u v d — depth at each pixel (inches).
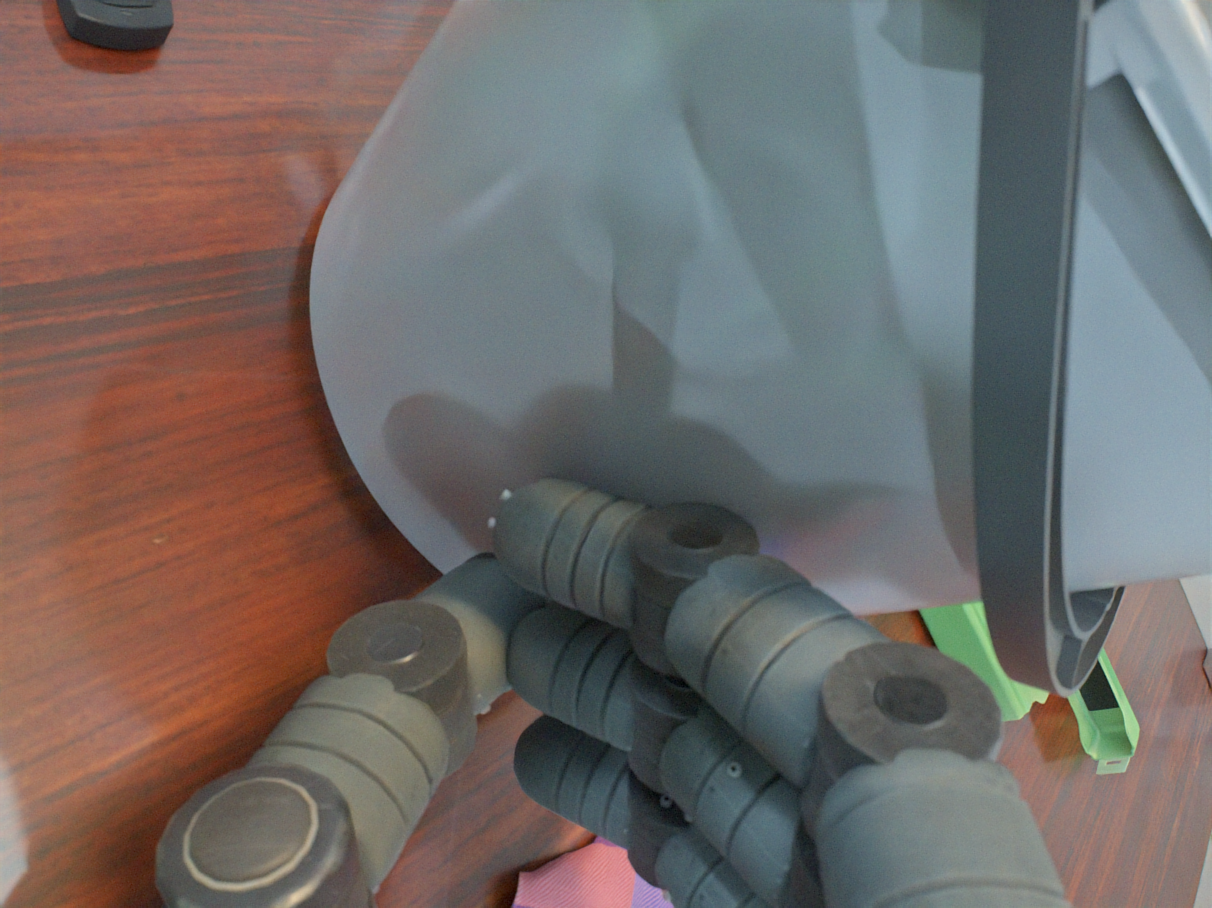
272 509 10.23
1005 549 4.90
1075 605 8.54
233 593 9.63
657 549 6.74
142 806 8.36
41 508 8.60
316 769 6.52
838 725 5.16
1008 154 3.70
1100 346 4.83
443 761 7.43
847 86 4.89
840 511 6.91
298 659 9.88
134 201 10.23
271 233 11.35
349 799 6.46
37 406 8.86
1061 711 21.97
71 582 8.58
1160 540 6.06
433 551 10.74
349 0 13.52
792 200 5.42
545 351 7.54
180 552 9.39
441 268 8.24
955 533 6.66
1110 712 22.49
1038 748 20.57
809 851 6.03
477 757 10.96
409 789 6.92
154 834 8.35
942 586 7.69
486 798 10.86
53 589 8.45
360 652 7.70
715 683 6.14
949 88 4.52
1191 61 3.54
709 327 6.31
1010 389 4.21
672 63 5.69
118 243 9.95
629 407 7.25
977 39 4.33
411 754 7.05
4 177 9.29
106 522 8.98
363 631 7.94
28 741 7.89
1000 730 5.09
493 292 7.73
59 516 8.69
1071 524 6.12
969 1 4.27
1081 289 4.67
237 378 10.44
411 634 7.87
